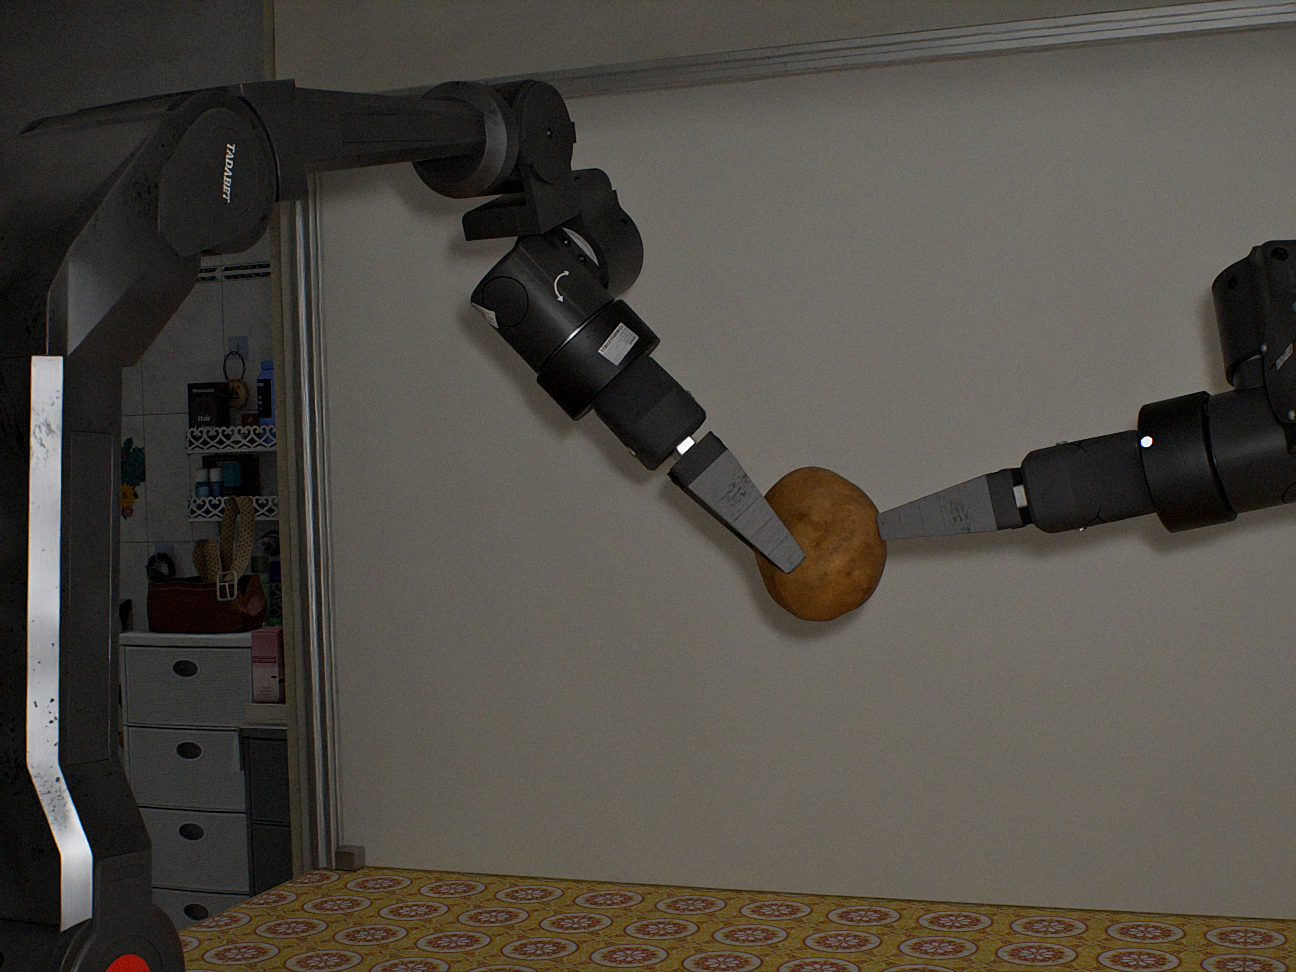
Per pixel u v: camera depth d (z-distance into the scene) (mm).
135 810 573
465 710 1391
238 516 4199
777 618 1299
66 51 4483
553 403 1356
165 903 3996
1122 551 1211
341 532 1425
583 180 909
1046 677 1232
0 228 585
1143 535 1206
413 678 1406
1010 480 776
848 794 1285
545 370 870
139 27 4403
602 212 925
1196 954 1112
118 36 4426
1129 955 1116
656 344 885
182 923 3980
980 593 1246
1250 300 775
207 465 4316
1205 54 1180
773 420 1295
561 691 1362
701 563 1318
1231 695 1189
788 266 1287
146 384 4420
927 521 808
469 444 1382
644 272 1326
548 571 1362
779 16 1419
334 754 1425
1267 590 1178
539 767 1370
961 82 1239
